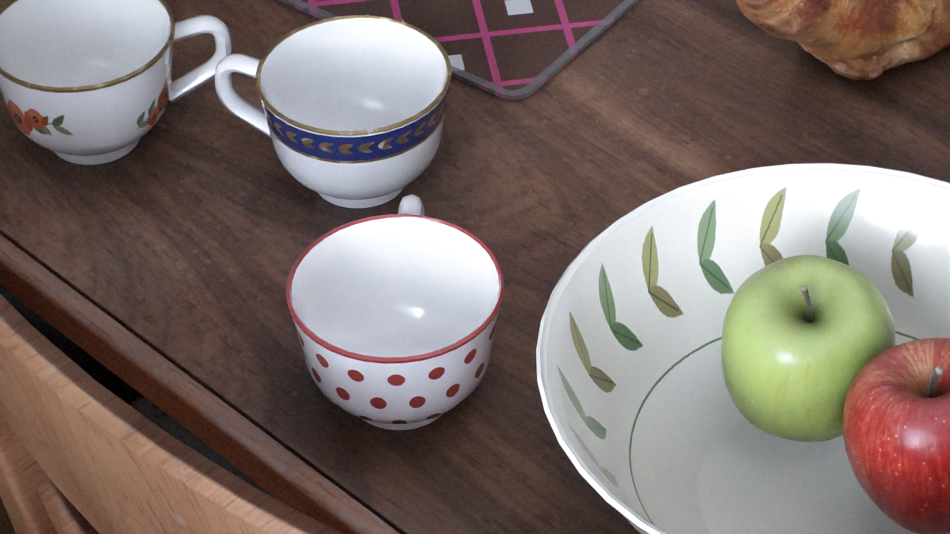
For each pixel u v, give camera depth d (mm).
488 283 966
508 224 1069
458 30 1176
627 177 1092
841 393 900
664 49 1166
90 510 978
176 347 1012
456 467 956
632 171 1096
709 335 966
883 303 911
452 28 1178
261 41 1177
